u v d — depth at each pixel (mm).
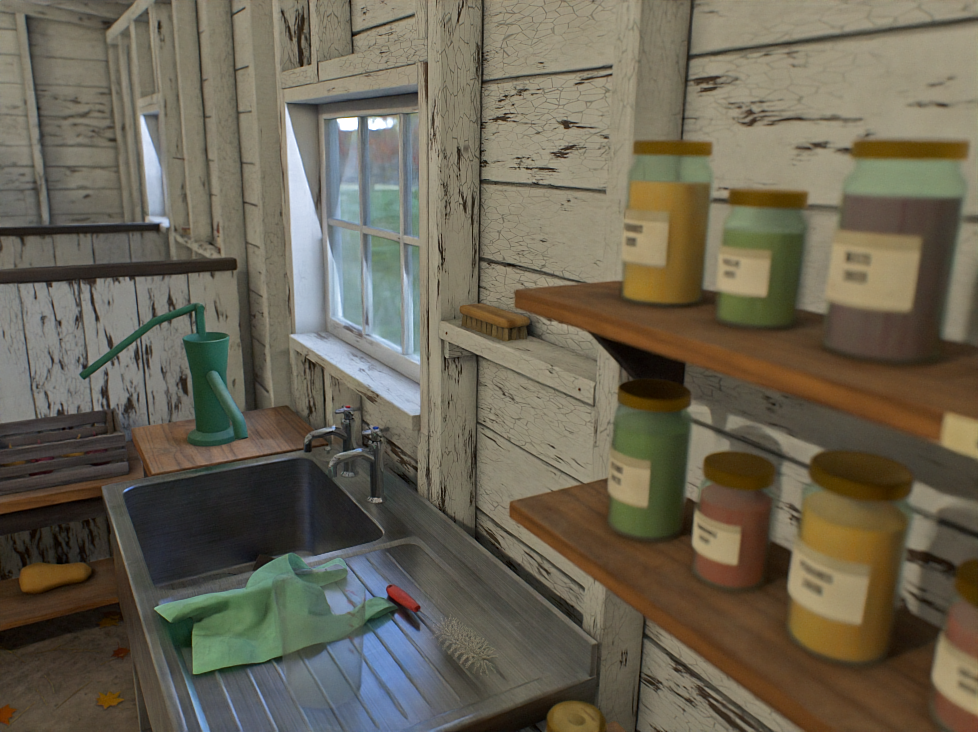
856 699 670
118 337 2932
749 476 800
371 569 1624
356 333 2341
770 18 984
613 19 1230
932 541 883
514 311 1579
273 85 2632
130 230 4385
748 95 1027
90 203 5827
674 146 822
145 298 2949
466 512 1803
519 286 1552
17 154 5529
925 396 558
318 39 2062
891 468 706
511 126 1506
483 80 1579
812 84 945
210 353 2210
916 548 900
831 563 696
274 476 2174
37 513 2581
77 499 2596
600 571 883
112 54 5630
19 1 5293
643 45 1059
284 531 2220
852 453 740
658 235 844
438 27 1506
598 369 1207
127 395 2995
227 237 3278
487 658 1341
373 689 1264
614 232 1137
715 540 824
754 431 1083
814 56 939
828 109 931
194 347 2198
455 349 1663
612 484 950
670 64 1089
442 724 1180
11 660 2743
